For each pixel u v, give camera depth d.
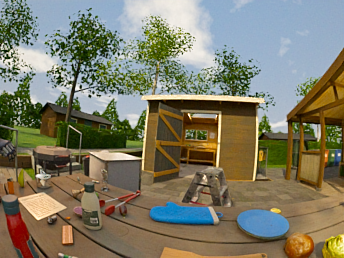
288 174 3.103
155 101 4.319
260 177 3.627
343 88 1.449
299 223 0.315
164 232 0.365
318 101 2.227
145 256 0.240
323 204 0.379
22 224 0.083
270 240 0.279
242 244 0.289
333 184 1.868
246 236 0.327
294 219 0.354
